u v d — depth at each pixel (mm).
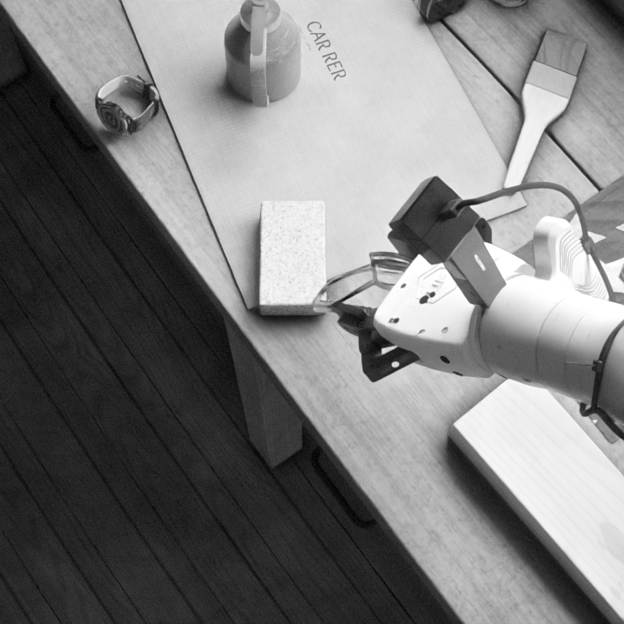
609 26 1116
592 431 949
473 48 1103
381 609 1738
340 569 1764
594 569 866
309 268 973
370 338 810
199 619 1733
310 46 1098
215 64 1090
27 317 1936
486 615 890
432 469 938
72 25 1116
